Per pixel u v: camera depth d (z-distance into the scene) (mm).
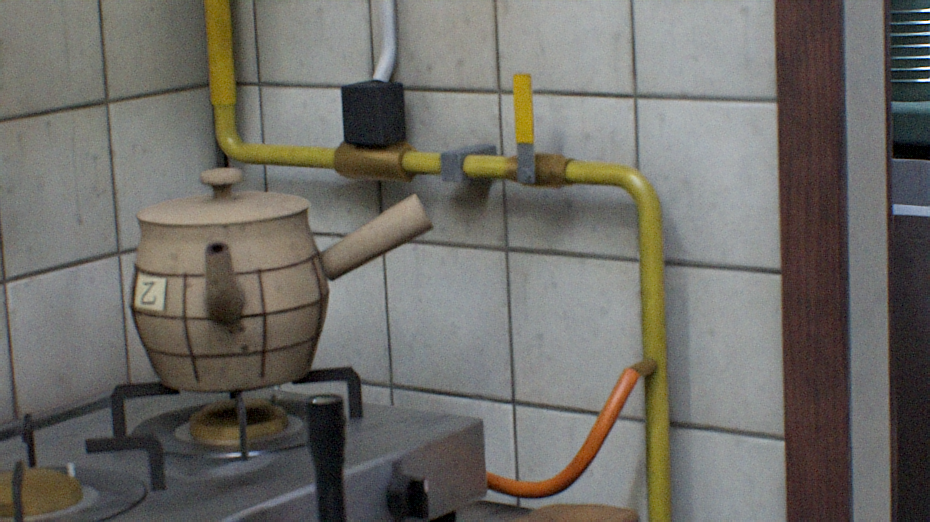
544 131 2090
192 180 2302
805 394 1957
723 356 2016
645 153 2027
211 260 1836
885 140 1966
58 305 2163
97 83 2184
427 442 1933
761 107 1947
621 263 2065
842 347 1928
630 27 2015
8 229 2105
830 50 1883
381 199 2226
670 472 2022
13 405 2126
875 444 1993
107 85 2198
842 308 1922
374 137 2129
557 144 2083
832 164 1901
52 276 2155
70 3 2148
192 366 1921
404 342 2238
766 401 1997
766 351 1988
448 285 2191
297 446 1928
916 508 2704
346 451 1908
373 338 2261
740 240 1983
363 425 1991
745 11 1939
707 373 2029
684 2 1974
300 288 1926
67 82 2152
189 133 2293
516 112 2014
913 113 3062
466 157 2086
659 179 2023
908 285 2657
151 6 2236
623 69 2025
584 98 2057
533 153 2014
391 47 2156
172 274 1905
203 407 2076
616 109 2037
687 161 2002
